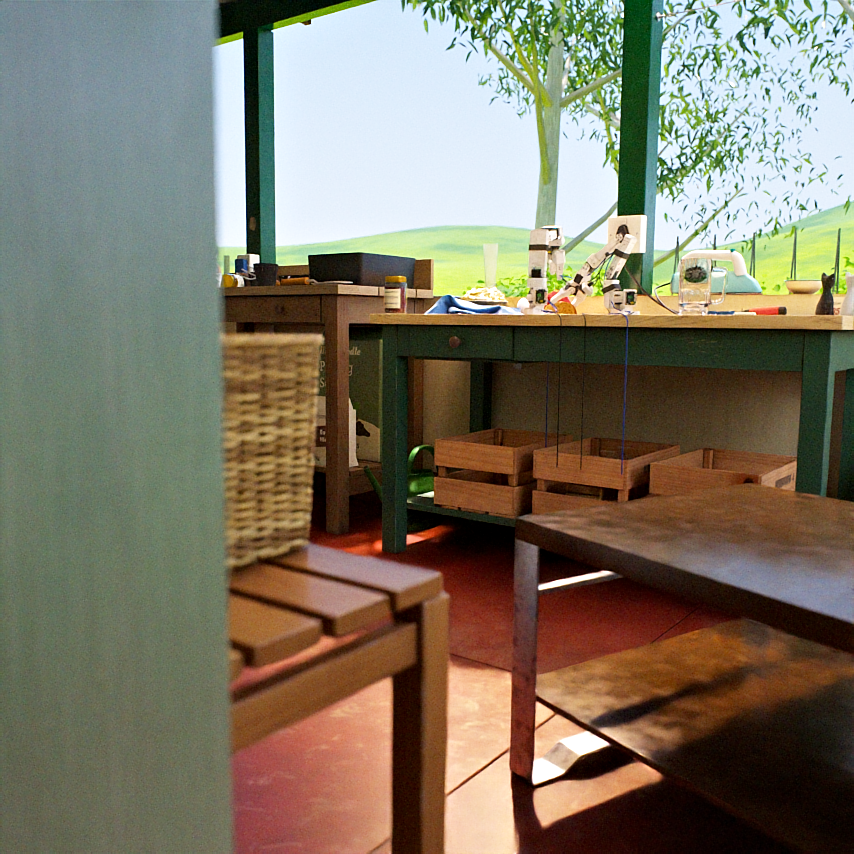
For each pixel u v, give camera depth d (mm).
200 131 438
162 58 416
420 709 786
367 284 3062
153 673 442
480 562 2702
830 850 962
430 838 810
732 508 1458
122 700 428
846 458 2415
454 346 2534
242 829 1266
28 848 393
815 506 1480
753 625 1690
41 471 384
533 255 2584
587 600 2340
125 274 410
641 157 2784
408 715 795
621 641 2038
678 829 1277
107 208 399
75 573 402
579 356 2330
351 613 692
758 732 1244
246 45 3822
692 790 1102
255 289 3126
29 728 389
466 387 3276
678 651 1552
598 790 1383
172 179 427
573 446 2722
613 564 1195
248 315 3203
